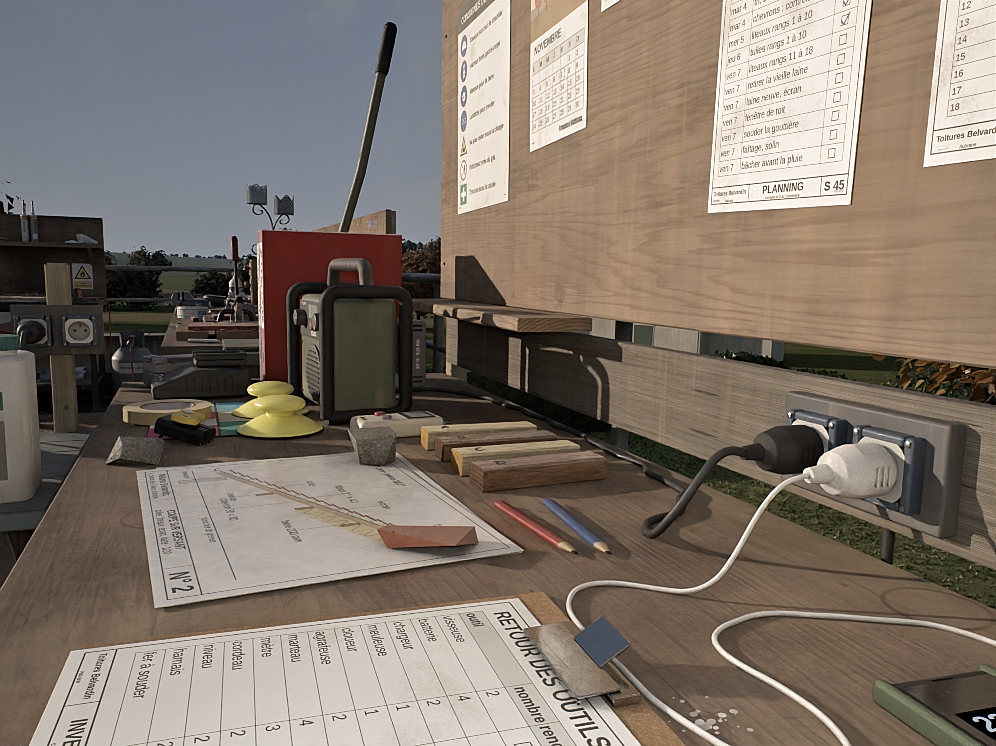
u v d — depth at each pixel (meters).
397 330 1.373
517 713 0.438
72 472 0.941
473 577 0.640
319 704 0.443
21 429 1.147
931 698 0.446
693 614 0.579
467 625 0.545
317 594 0.602
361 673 0.478
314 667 0.484
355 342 1.262
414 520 0.773
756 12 0.812
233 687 0.460
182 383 1.440
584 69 1.164
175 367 1.588
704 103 0.900
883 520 0.691
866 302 0.693
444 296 1.853
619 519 0.799
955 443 0.610
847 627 0.564
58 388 1.629
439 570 0.654
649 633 0.547
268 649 0.506
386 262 1.673
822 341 0.742
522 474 0.903
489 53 1.525
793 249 0.774
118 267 6.717
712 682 0.484
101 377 6.243
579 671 0.472
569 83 1.211
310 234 1.607
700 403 0.934
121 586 0.611
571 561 0.680
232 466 0.970
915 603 0.608
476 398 1.536
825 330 0.738
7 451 1.140
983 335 0.592
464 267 1.710
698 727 0.428
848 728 0.438
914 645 0.539
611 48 1.091
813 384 0.763
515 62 1.410
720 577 0.603
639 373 1.060
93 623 0.548
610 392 1.136
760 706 0.458
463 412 1.384
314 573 0.635
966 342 0.605
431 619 0.553
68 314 1.605
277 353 1.614
